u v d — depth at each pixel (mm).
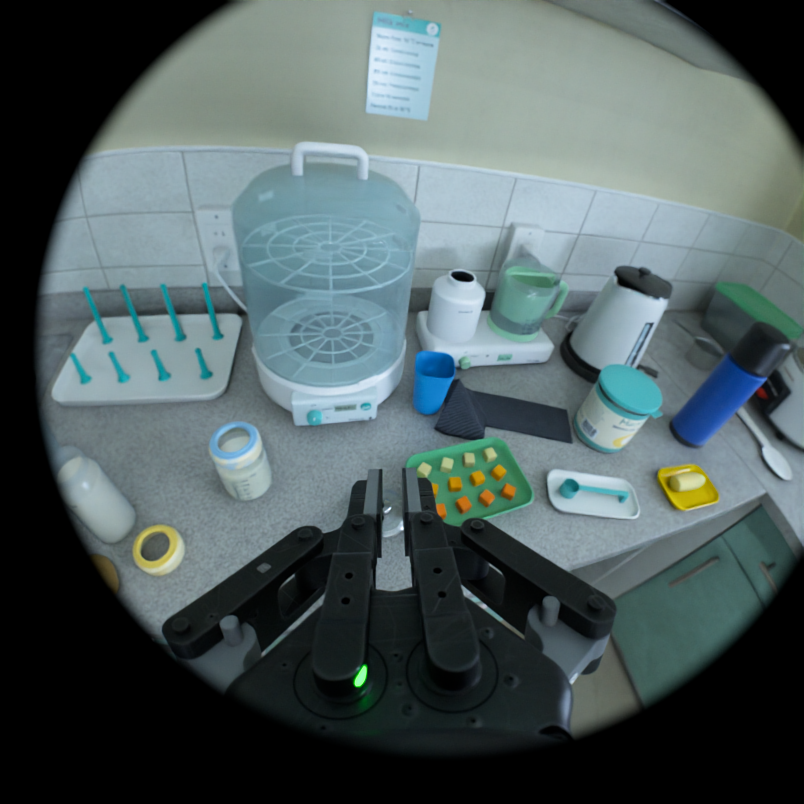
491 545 120
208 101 484
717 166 789
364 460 524
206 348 630
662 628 854
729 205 880
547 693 71
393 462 530
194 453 477
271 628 100
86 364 543
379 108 556
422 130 601
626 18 455
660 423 694
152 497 417
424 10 479
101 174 490
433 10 481
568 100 620
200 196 570
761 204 905
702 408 608
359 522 127
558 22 526
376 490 152
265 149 551
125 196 529
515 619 111
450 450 547
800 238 946
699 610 752
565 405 687
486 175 681
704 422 611
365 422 576
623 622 997
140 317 633
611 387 557
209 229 581
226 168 555
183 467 458
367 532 124
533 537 477
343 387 517
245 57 460
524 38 535
